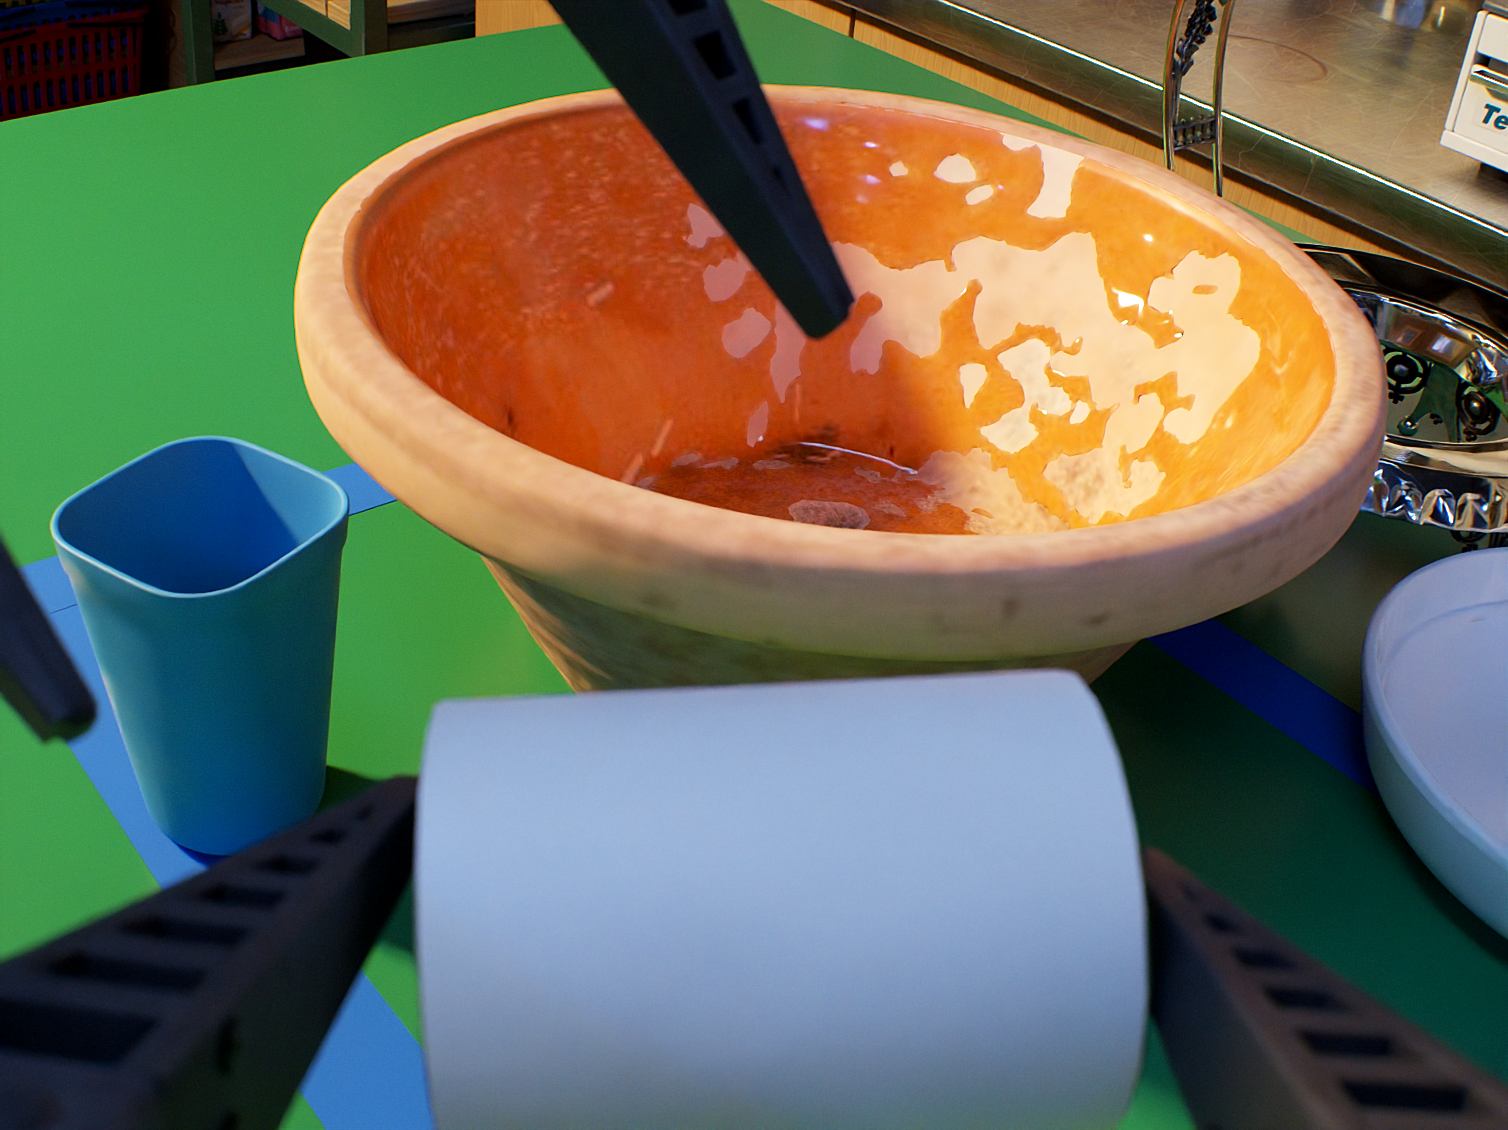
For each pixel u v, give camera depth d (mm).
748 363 620
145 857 443
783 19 1148
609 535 367
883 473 620
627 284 595
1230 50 1103
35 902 425
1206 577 382
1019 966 133
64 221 778
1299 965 124
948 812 136
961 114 608
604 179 589
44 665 124
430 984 129
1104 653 445
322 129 902
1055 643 374
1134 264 574
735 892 132
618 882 132
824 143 614
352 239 473
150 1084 85
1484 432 667
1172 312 559
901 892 133
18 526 566
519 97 969
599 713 146
